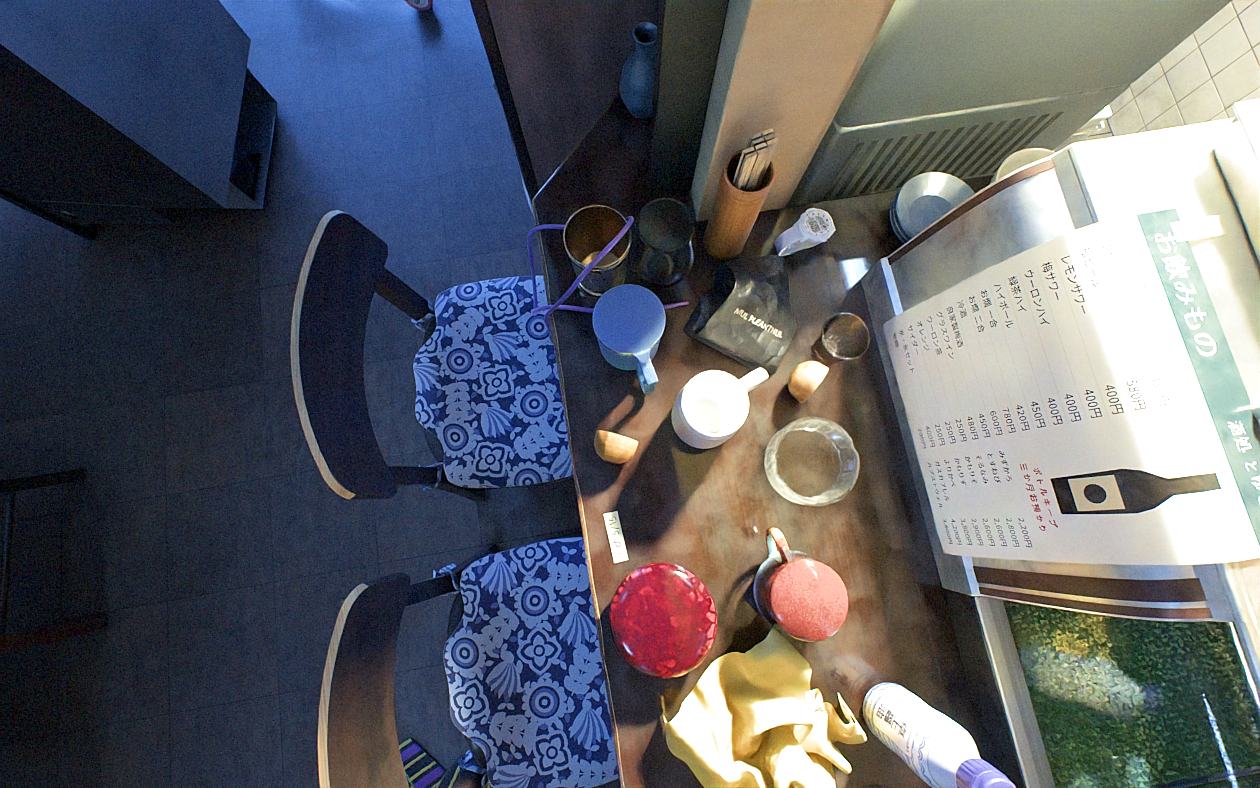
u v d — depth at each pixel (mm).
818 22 482
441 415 1029
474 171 1856
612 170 809
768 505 719
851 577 703
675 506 719
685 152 709
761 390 748
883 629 691
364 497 770
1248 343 470
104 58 1256
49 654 1572
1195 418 453
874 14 484
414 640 1580
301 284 770
